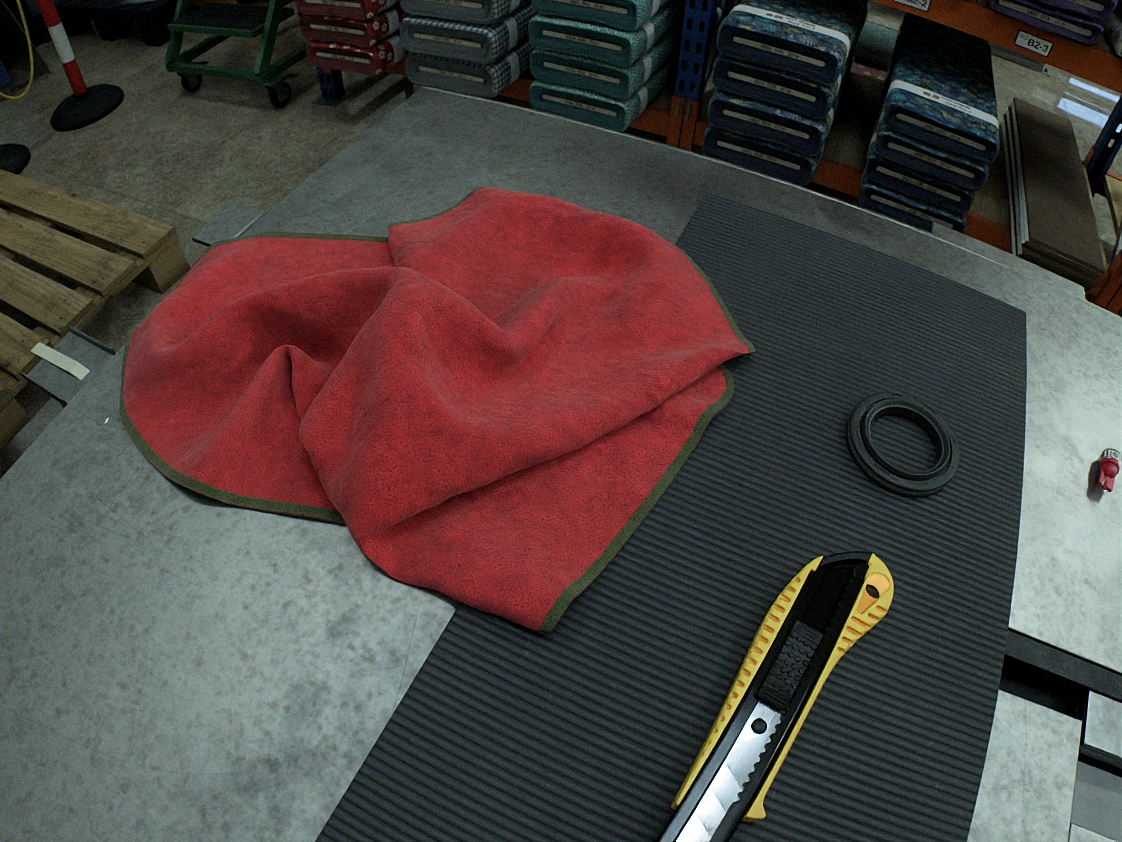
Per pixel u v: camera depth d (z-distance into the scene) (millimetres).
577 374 333
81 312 1278
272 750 238
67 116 1971
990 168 1504
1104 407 338
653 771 233
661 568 281
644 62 1419
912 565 280
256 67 1815
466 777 232
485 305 371
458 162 456
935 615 266
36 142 1965
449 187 439
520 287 380
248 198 1684
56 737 233
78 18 2528
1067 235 1210
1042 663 254
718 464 310
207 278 372
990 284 396
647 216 422
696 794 219
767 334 358
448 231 385
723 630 265
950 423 325
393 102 1963
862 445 309
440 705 247
